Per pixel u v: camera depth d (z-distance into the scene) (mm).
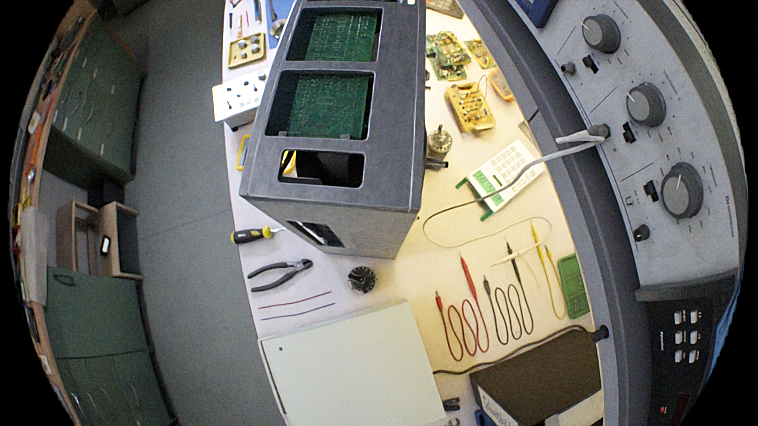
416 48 300
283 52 301
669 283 181
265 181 266
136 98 1671
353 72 296
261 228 698
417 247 702
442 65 815
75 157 1123
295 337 489
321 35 332
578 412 330
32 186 670
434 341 652
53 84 807
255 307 674
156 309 1432
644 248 214
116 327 1108
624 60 179
